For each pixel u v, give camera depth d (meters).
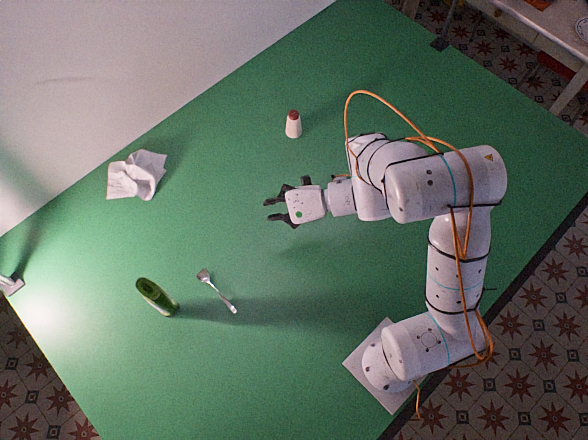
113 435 1.204
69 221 1.487
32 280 1.398
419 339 0.885
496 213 1.488
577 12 1.952
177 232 1.467
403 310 1.350
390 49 1.813
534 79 2.762
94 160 1.549
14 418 1.937
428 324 0.905
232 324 1.335
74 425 1.926
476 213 0.704
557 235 1.455
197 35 1.499
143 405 1.238
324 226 1.472
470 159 0.680
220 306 1.359
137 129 1.600
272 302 1.363
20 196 1.414
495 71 2.791
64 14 1.117
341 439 1.198
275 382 1.263
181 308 1.357
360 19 1.890
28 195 1.436
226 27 1.573
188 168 1.573
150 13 1.304
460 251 0.714
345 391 1.251
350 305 1.358
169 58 1.480
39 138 1.319
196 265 1.417
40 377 2.014
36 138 1.311
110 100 1.419
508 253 1.426
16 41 1.074
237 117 1.668
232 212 1.497
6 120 1.199
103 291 1.381
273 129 1.643
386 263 1.415
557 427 1.907
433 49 1.813
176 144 1.618
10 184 1.353
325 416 1.223
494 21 2.960
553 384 1.985
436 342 0.883
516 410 1.940
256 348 1.304
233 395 1.248
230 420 1.220
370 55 1.799
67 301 1.368
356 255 1.427
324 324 1.333
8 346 2.074
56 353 1.300
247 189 1.535
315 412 1.228
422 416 1.935
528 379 1.996
